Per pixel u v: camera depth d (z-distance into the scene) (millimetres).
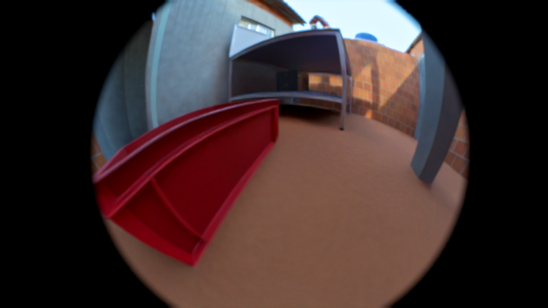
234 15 530
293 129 645
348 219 160
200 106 1086
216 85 1151
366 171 287
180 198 92
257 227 161
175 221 72
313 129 658
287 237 145
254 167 314
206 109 468
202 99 1071
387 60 817
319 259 100
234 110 200
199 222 120
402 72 688
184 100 856
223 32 685
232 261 93
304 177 282
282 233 152
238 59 1038
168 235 50
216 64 978
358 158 360
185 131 101
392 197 167
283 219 178
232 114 197
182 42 352
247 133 270
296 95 771
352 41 1102
